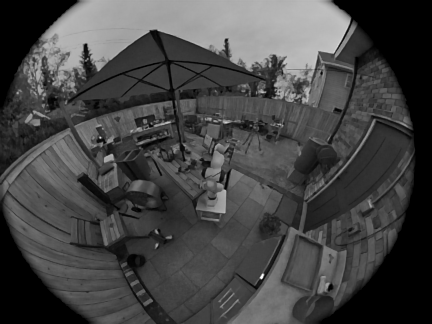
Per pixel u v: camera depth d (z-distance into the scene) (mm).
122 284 491
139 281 648
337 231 443
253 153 3277
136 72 770
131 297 388
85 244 487
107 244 698
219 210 1144
